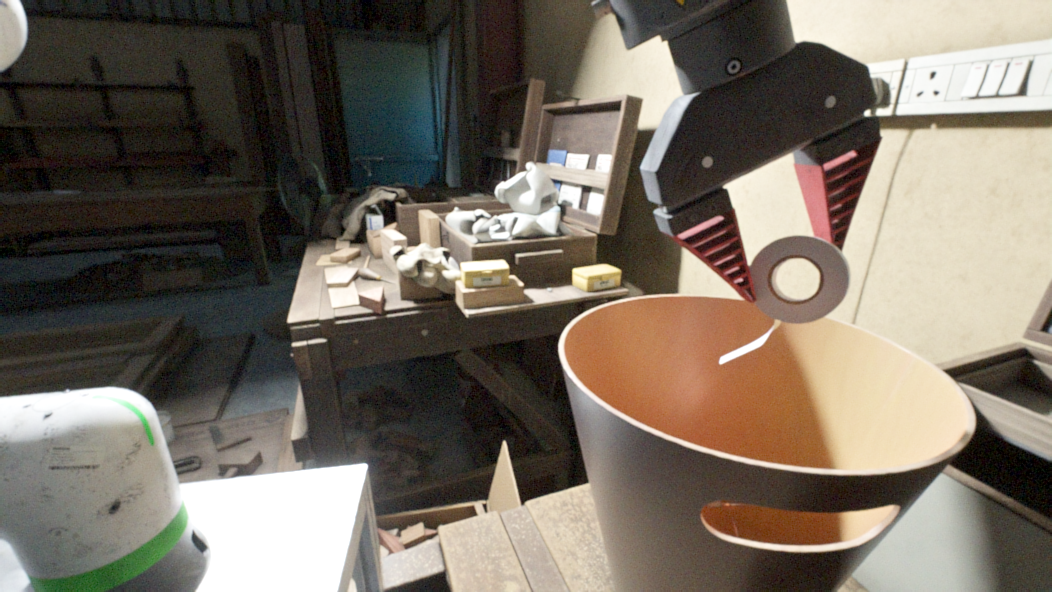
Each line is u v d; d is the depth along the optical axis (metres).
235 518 0.638
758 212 1.133
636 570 0.332
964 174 0.748
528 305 1.171
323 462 1.224
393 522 1.259
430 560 0.497
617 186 1.322
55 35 5.024
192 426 2.064
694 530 0.268
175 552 0.520
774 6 0.218
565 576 0.465
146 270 4.039
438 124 4.546
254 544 0.597
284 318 3.091
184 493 0.683
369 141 4.387
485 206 1.835
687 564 0.287
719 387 0.461
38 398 0.460
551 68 2.081
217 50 5.555
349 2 5.953
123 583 0.476
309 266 1.566
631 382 0.456
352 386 2.456
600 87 1.723
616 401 0.446
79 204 3.478
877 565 0.435
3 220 3.353
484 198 2.022
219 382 2.431
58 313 3.490
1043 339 0.589
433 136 4.559
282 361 2.731
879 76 0.800
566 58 1.939
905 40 0.800
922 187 0.804
